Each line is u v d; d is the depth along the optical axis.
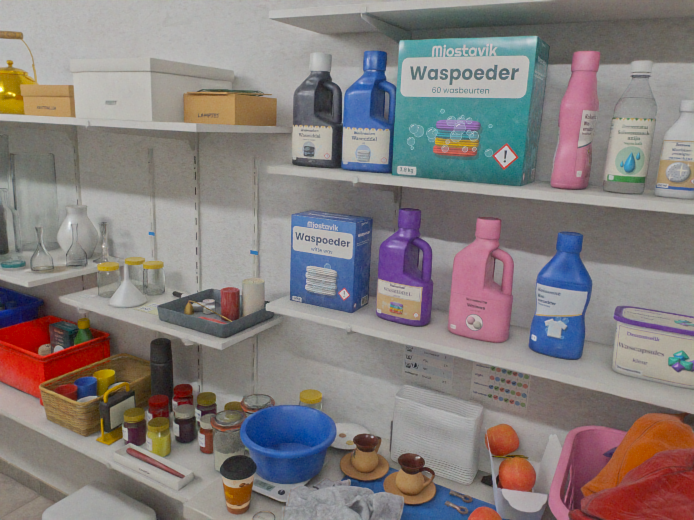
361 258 1.450
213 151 1.816
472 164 1.197
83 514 2.122
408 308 1.362
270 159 1.710
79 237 2.016
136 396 1.988
